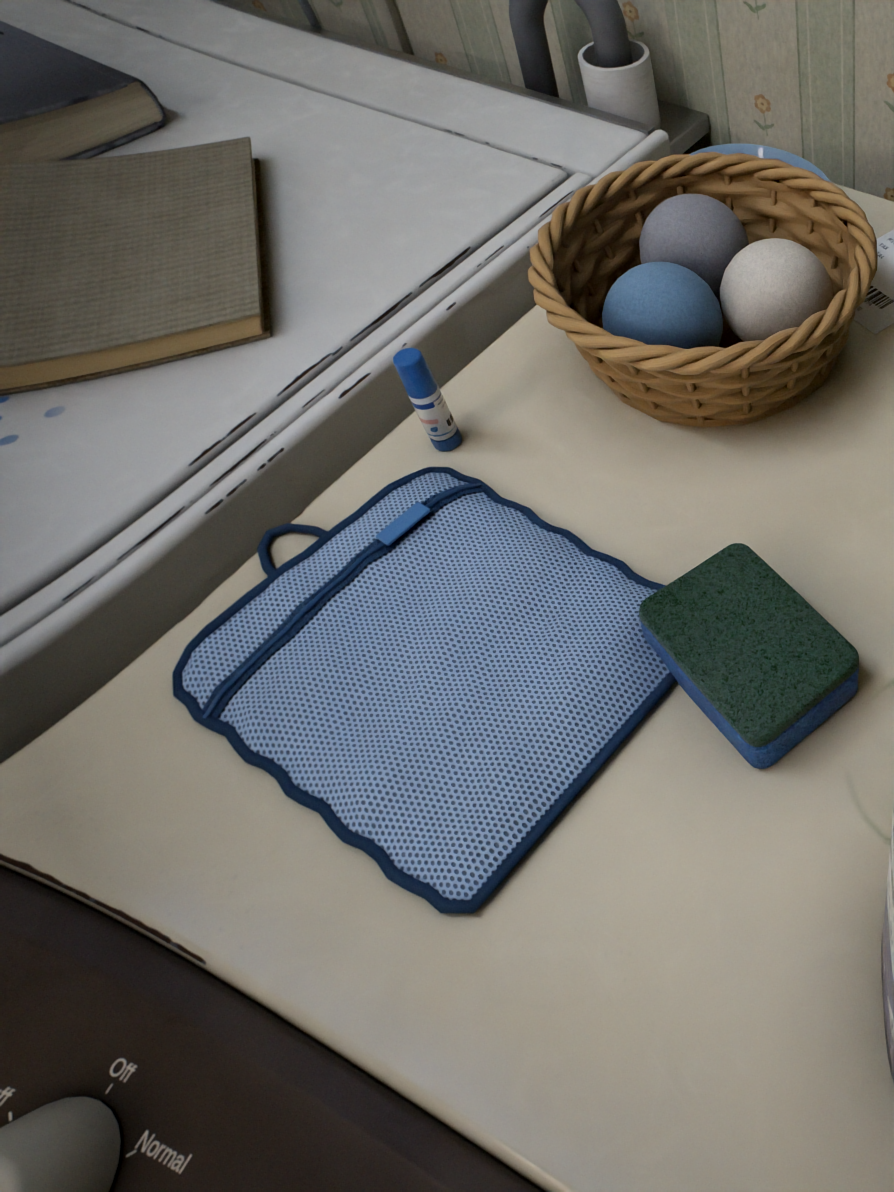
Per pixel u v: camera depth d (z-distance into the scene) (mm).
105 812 415
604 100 813
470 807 410
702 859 410
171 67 817
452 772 417
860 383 601
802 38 786
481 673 447
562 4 868
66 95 709
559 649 455
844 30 764
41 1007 378
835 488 545
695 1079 358
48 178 671
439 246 671
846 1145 346
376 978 376
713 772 435
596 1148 343
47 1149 349
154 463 537
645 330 537
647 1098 353
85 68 734
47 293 595
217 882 397
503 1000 373
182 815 414
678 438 565
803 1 762
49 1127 354
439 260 661
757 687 427
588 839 414
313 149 746
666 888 402
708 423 570
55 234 632
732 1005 375
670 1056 363
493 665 451
